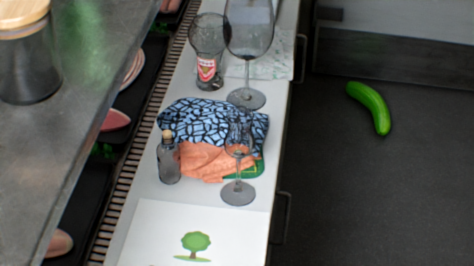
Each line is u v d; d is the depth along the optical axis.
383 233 2.254
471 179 2.477
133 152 1.164
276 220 2.300
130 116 1.235
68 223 1.014
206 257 0.945
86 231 1.001
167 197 1.052
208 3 1.570
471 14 2.686
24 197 0.588
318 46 2.915
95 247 0.986
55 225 0.587
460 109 2.842
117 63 0.768
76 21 0.848
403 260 2.154
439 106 2.855
